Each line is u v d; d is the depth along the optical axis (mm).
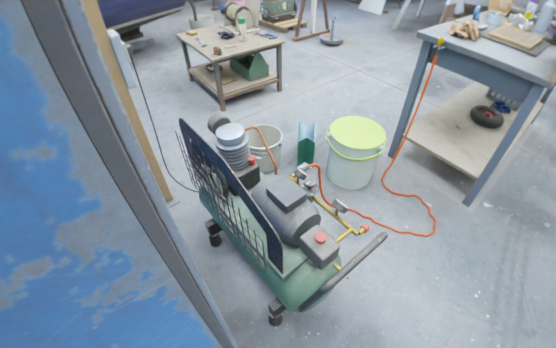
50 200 209
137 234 289
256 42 2400
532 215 1666
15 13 135
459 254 1488
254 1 2582
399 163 2022
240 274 1425
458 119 2044
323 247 855
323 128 2329
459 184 1869
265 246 1012
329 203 1600
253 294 1351
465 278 1386
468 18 1724
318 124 2370
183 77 3039
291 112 2504
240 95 2729
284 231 921
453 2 3032
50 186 203
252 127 1121
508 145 1362
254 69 2546
